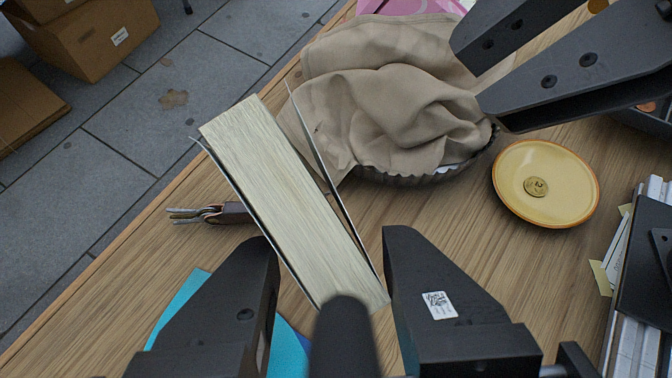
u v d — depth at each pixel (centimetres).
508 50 21.0
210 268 42.4
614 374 34.0
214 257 42.9
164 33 168.6
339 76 47.0
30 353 38.8
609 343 36.9
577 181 45.2
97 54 150.9
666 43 14.3
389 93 44.1
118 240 44.1
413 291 14.9
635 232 39.3
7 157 140.4
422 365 11.4
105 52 153.4
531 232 43.4
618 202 44.9
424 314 13.9
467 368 11.5
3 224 128.2
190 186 47.2
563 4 19.1
